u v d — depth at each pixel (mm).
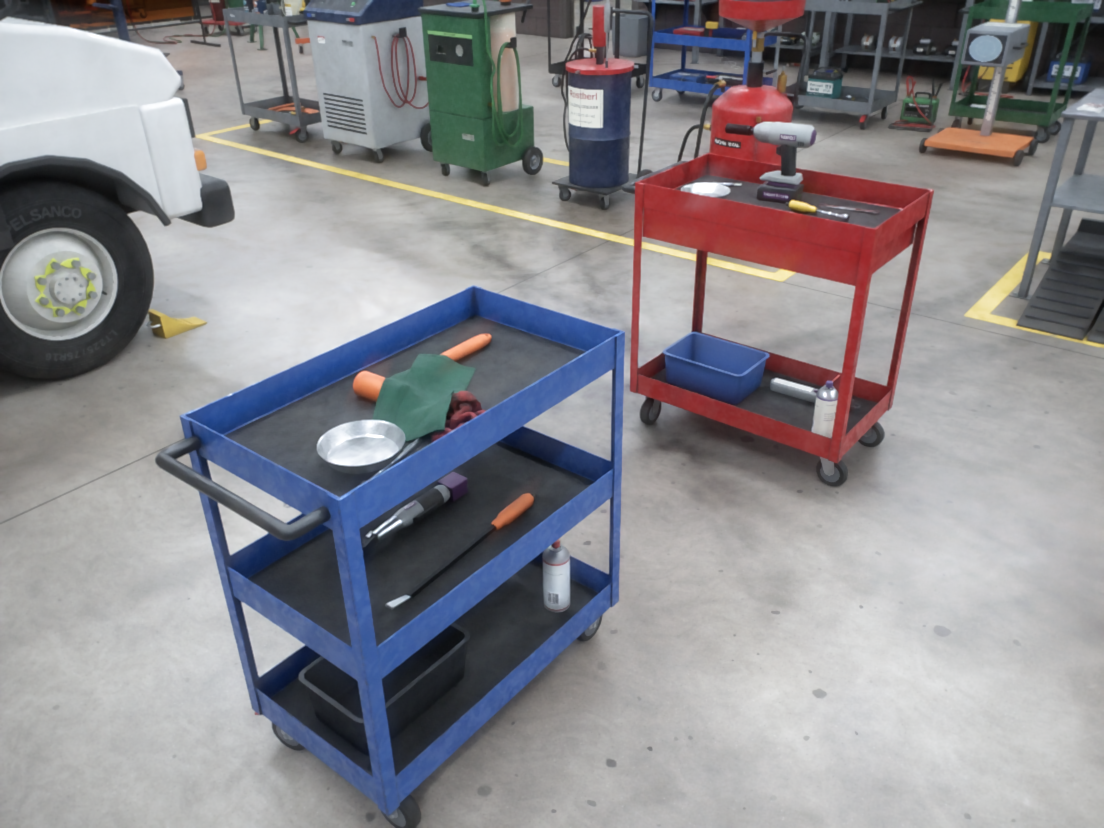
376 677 1617
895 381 3032
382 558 1921
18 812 1957
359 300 4286
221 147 6776
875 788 1966
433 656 2126
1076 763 2019
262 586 1852
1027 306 3979
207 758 2061
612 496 2107
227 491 1489
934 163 6105
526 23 11317
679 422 3284
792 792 1960
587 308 4167
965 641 2334
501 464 2222
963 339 3826
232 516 2839
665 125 7182
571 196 5634
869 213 2777
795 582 2534
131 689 2241
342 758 1816
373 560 1916
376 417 1750
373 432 1682
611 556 2232
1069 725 2106
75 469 3083
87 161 3386
